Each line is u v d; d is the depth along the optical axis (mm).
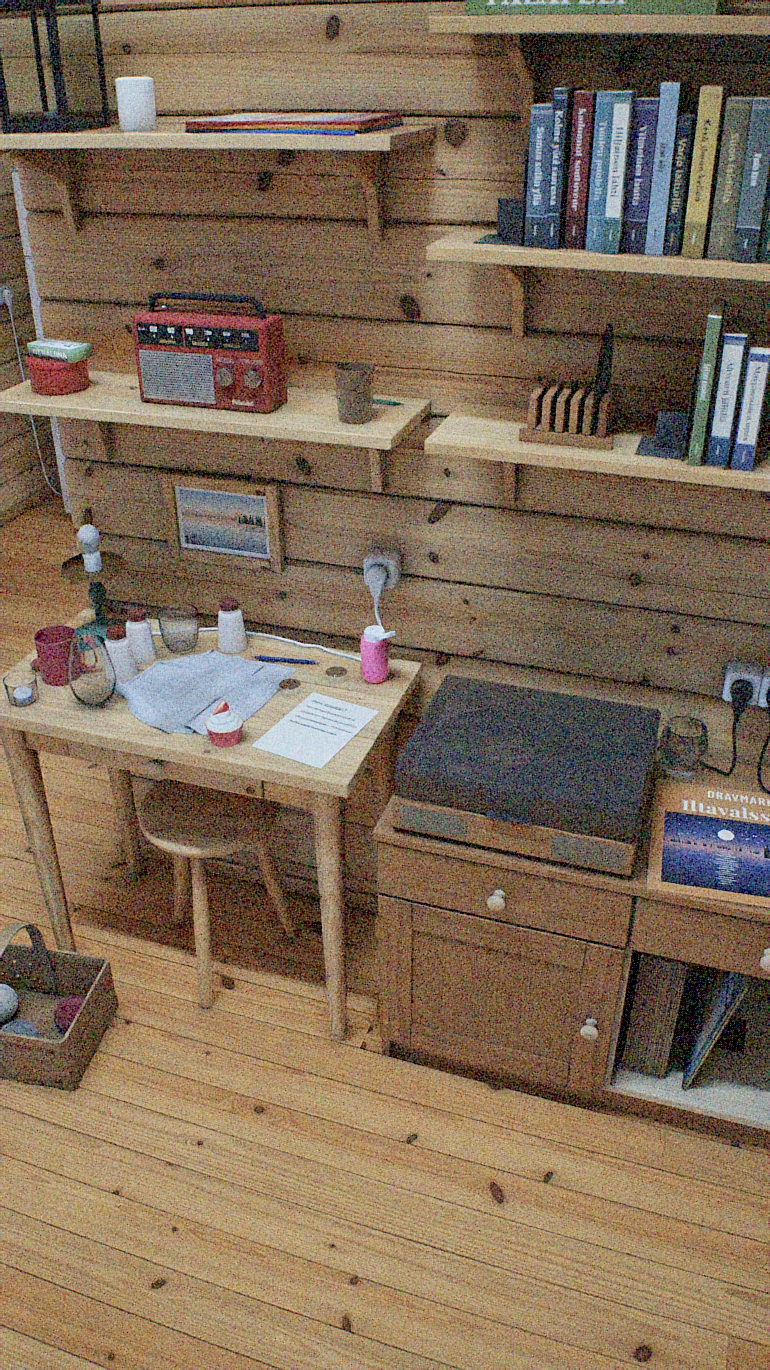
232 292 1940
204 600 2316
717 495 1835
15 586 4185
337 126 1517
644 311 1723
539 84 1604
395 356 1901
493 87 1627
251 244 1882
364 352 1916
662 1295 1787
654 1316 1755
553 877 1813
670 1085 2056
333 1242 1880
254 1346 1722
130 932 2553
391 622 2187
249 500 2142
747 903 1724
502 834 1814
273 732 1971
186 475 2152
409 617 2166
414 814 1855
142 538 2305
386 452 2001
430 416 1945
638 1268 1829
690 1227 1893
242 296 1793
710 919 1754
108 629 2092
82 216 1964
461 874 1884
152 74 1785
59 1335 1735
